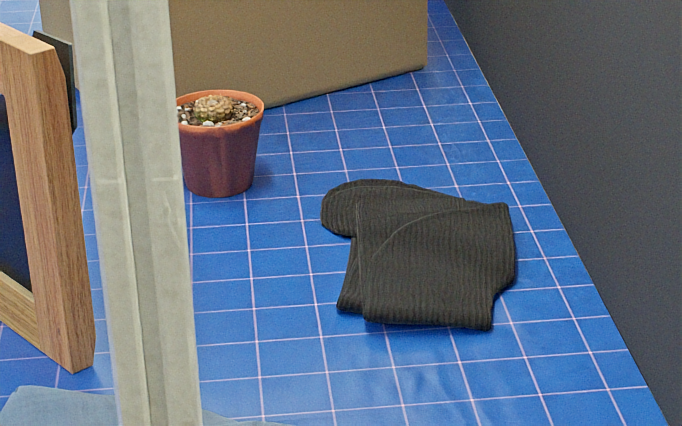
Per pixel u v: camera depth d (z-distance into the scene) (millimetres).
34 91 815
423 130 1246
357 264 1011
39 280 895
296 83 1302
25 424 817
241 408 865
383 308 935
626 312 915
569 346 921
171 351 337
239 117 1123
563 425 842
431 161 1187
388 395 875
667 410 840
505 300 976
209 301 984
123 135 315
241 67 1262
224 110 1114
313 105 1304
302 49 1291
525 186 1139
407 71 1370
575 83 1009
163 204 319
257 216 1101
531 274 1009
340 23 1304
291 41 1281
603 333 935
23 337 944
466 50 1428
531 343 925
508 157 1191
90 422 818
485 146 1212
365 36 1325
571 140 1031
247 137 1111
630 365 899
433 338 934
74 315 888
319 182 1154
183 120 1119
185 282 329
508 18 1228
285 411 861
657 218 835
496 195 1126
